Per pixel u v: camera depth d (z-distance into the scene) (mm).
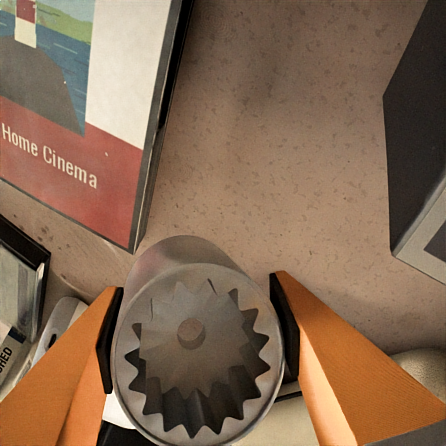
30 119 160
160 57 126
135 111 142
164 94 136
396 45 113
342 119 134
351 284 179
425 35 95
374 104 127
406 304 175
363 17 112
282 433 210
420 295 169
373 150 137
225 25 128
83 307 245
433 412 59
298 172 153
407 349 194
